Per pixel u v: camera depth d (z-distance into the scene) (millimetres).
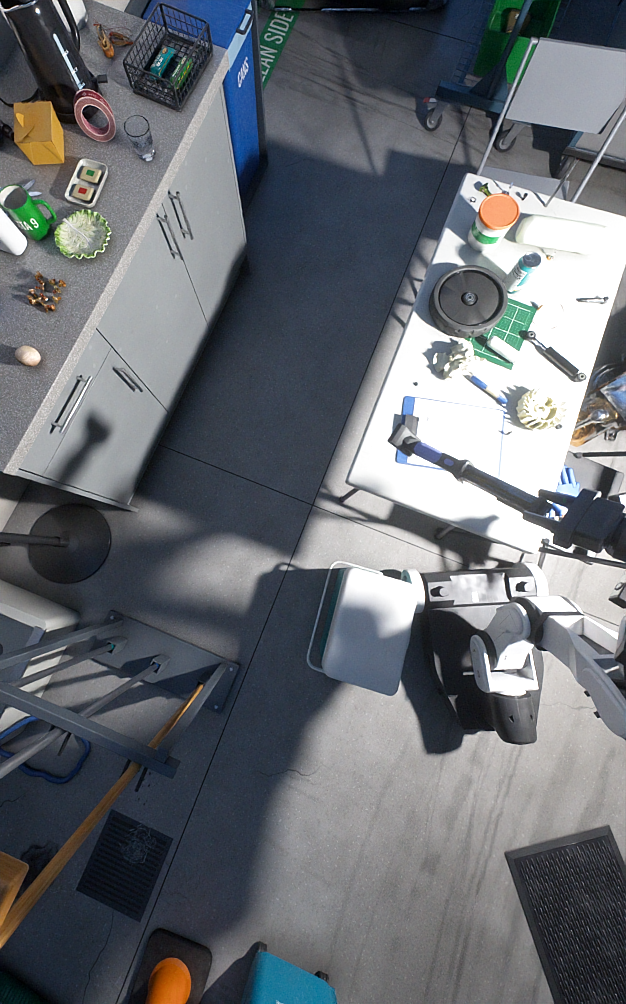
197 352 1855
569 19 2407
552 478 1144
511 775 1660
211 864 1614
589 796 1645
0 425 1015
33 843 1638
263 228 2183
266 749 1687
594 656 947
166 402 1744
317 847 1619
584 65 1401
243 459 1934
